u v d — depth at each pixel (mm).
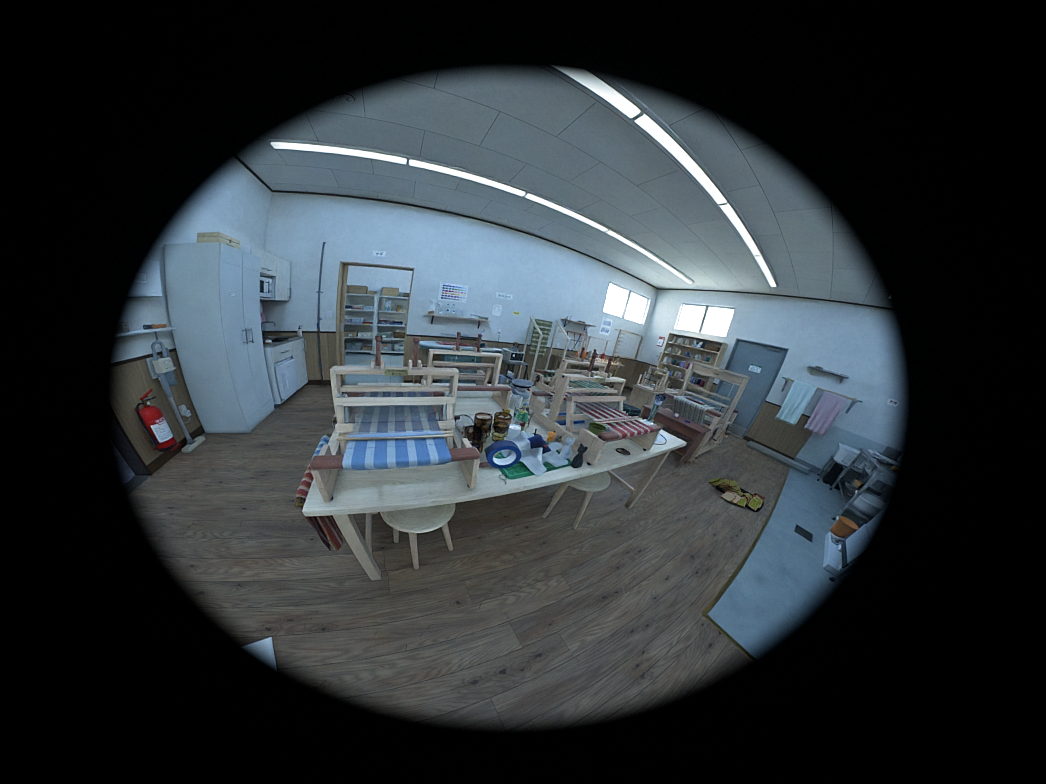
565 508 1451
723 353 3504
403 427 707
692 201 1373
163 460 853
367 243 2351
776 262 1747
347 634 500
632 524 1327
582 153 1147
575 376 1029
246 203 1234
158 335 818
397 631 566
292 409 2087
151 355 781
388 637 534
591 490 1105
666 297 4536
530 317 3691
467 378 1379
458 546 1052
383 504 536
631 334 4968
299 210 1776
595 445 854
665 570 954
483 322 3541
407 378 3466
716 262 2412
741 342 3293
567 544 1147
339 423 634
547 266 3476
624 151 1024
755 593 714
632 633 622
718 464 2258
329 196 1838
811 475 2073
